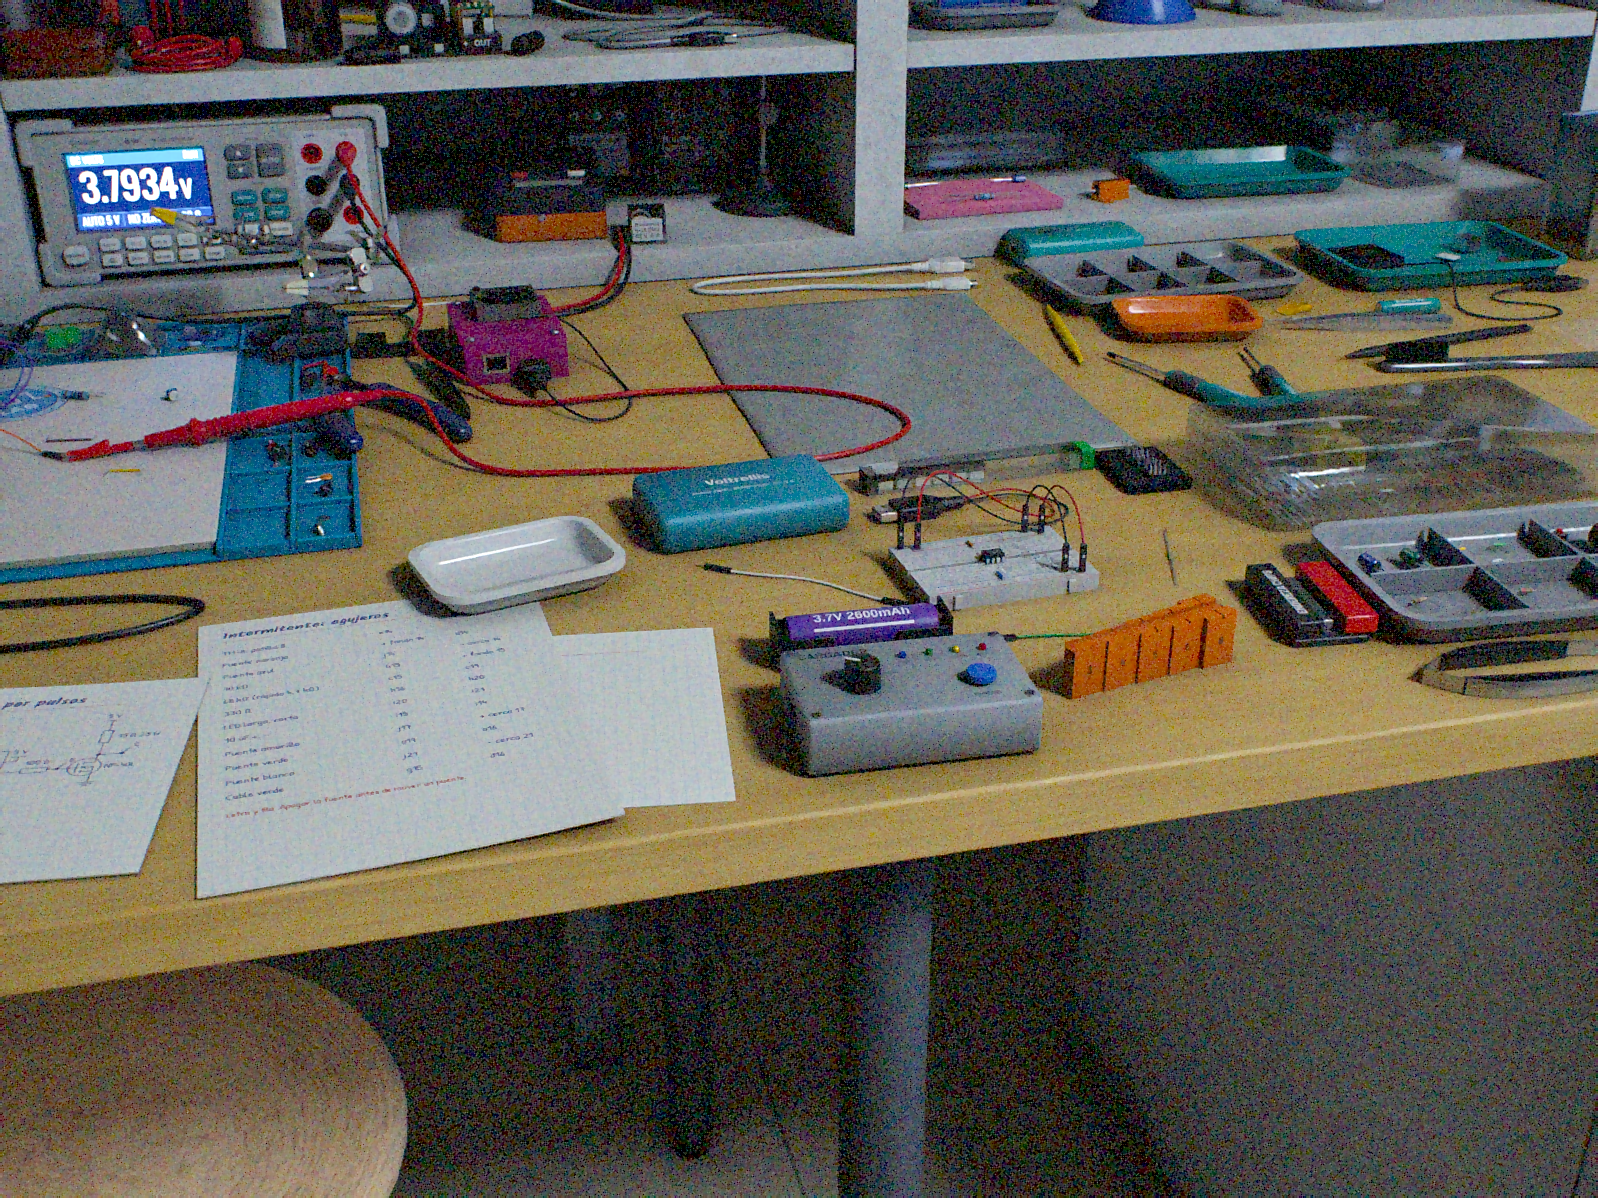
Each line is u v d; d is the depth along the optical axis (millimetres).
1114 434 974
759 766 665
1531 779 920
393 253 1150
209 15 1218
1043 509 830
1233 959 1296
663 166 1383
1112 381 1058
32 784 652
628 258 1234
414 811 635
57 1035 932
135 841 618
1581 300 1205
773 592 800
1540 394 1035
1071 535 855
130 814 634
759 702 709
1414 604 775
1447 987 1020
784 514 843
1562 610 746
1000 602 788
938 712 653
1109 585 805
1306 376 1065
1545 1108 941
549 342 1056
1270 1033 1250
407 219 1328
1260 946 1250
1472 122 1519
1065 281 1206
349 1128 869
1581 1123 912
